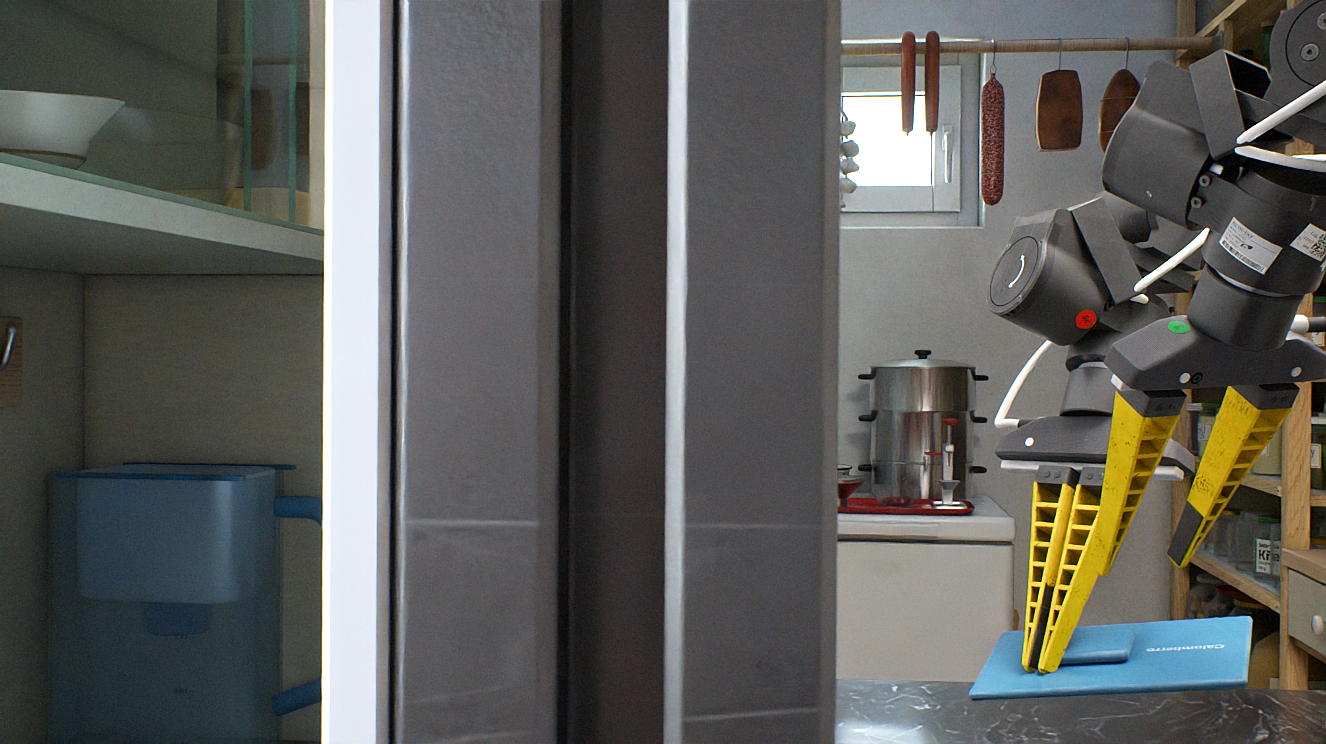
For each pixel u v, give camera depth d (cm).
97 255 97.2
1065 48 324.7
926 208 383.4
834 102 12.3
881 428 347.1
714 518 12.3
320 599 120.0
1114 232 87.8
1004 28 371.1
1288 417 258.6
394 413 12.6
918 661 317.1
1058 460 89.8
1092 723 123.9
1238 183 69.6
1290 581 256.0
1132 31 367.3
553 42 12.5
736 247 12.3
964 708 128.8
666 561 12.5
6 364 102.7
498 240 12.4
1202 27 365.2
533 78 12.4
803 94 12.2
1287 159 67.4
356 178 12.5
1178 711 128.3
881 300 375.3
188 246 87.9
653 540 13.3
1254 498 364.6
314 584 120.1
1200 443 345.7
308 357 120.0
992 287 90.9
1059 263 86.9
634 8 13.2
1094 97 368.5
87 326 122.3
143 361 121.7
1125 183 73.6
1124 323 88.5
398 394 12.6
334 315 12.6
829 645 12.3
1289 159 67.4
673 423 12.4
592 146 13.3
